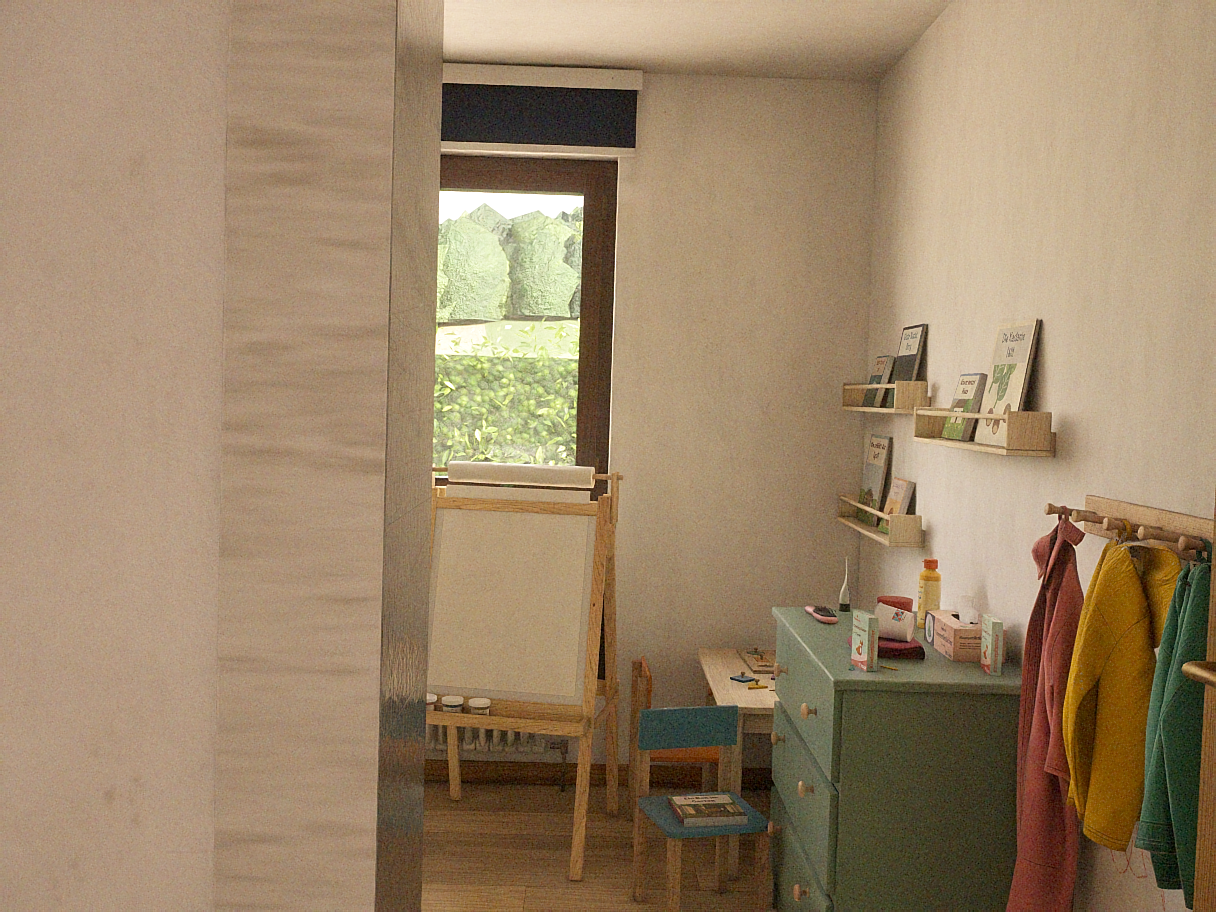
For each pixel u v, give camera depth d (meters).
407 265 0.405
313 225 0.371
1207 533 1.779
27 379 0.377
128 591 0.381
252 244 0.371
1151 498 1.996
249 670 0.377
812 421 4.095
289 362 0.373
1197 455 1.849
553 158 4.173
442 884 3.264
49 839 0.384
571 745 4.128
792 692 2.882
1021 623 2.572
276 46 0.368
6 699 0.382
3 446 0.378
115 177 0.375
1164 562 1.841
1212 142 1.834
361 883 0.380
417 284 0.429
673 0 3.285
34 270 0.376
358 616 0.377
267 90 0.369
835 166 4.058
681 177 4.050
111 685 0.382
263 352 0.372
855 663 2.491
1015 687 2.374
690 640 4.120
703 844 3.617
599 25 3.529
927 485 3.319
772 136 4.050
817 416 4.094
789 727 2.908
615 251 4.143
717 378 4.082
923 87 3.488
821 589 4.120
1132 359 2.082
